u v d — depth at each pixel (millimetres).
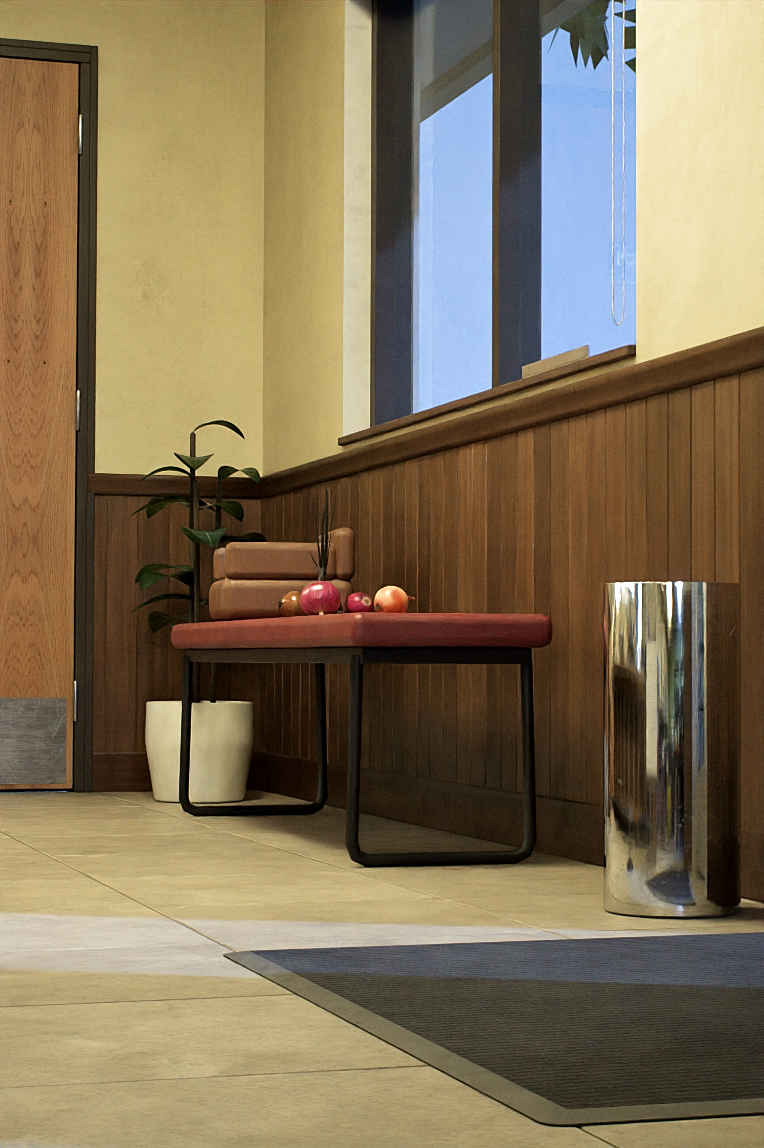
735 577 3603
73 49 6338
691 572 3762
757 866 3511
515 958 2754
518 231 4881
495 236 4887
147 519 6365
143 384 6379
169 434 6396
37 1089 1949
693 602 3269
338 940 2991
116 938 3005
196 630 5141
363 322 5738
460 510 4849
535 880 3819
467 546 4803
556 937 3032
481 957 2762
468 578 4795
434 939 3005
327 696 5794
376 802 5376
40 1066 2061
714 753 3273
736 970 2655
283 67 6315
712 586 3280
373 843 4572
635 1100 1872
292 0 6234
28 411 6273
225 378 6450
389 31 5736
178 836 4734
